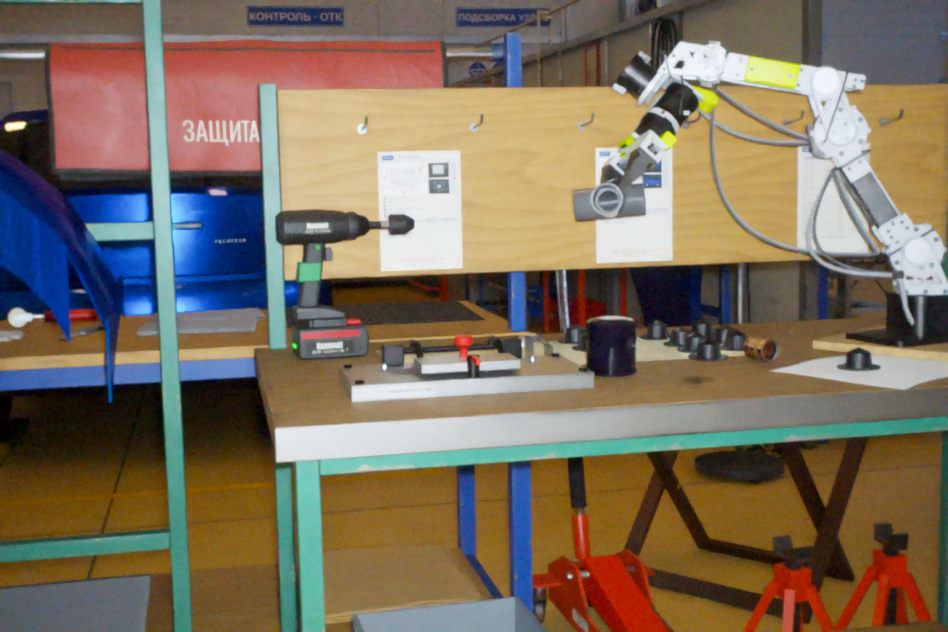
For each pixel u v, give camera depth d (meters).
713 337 2.135
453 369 1.697
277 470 2.154
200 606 2.705
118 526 4.169
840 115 1.965
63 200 1.899
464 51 2.508
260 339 2.426
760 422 1.627
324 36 12.351
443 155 2.178
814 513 3.311
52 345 2.401
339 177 2.144
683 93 2.008
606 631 3.145
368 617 2.127
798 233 2.337
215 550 3.884
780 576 2.873
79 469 4.985
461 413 1.559
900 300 1.999
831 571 3.485
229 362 2.356
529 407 1.589
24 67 11.852
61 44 2.341
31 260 1.710
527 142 2.207
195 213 4.880
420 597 2.668
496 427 1.551
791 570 2.847
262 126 2.101
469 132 2.183
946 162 2.385
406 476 4.764
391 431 1.524
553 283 8.617
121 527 4.157
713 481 4.596
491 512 4.246
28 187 1.761
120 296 2.000
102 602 2.712
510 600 2.188
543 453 1.598
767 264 5.338
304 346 2.013
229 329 2.535
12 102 11.816
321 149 2.132
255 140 2.415
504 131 2.196
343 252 2.160
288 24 12.319
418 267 2.191
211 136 2.395
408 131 2.160
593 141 2.232
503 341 1.840
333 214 2.022
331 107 2.128
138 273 4.846
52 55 2.317
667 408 1.597
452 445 1.542
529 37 12.787
